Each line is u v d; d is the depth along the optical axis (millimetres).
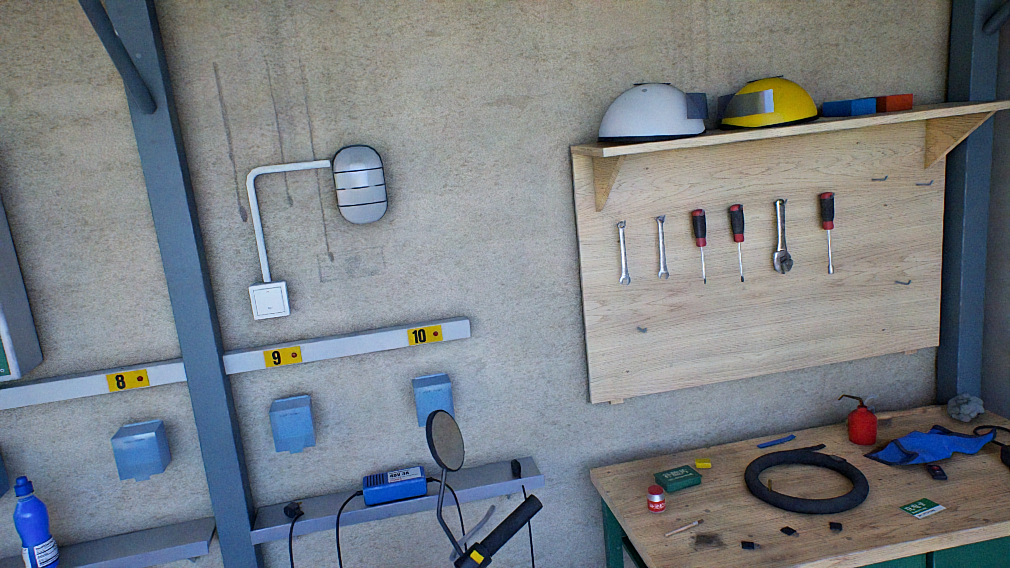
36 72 1679
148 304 1824
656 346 2079
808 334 2169
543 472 2133
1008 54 2091
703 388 2184
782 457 1954
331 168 1845
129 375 1799
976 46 2031
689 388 2174
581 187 1942
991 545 1662
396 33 1812
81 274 1780
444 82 1858
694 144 1714
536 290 2018
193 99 1752
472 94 1878
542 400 2087
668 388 2113
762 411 2240
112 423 1864
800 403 2261
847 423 2072
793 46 2026
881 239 2154
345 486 2021
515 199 1955
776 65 2027
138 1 1607
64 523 1890
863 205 2120
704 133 1850
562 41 1897
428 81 1850
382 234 1903
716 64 1992
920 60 2110
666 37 1950
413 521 2082
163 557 1798
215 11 1724
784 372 2228
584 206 1954
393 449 2027
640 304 2043
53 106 1699
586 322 2021
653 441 2186
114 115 1726
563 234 2001
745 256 2078
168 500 1931
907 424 2129
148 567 1956
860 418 2019
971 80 2050
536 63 1895
